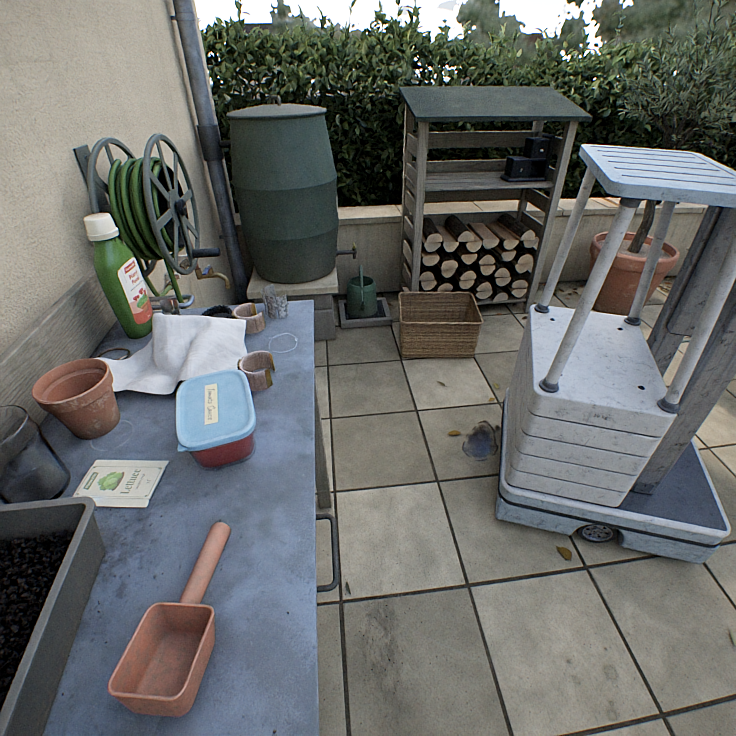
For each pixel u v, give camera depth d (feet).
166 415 2.252
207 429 1.846
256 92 7.862
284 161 5.866
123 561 1.572
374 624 3.823
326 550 4.439
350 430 5.903
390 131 8.879
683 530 3.798
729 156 9.886
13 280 2.402
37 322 2.282
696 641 3.582
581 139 9.135
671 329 3.843
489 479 5.166
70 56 3.065
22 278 2.481
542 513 4.250
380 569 4.260
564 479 3.931
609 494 3.873
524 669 3.484
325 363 7.230
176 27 5.622
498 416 6.084
